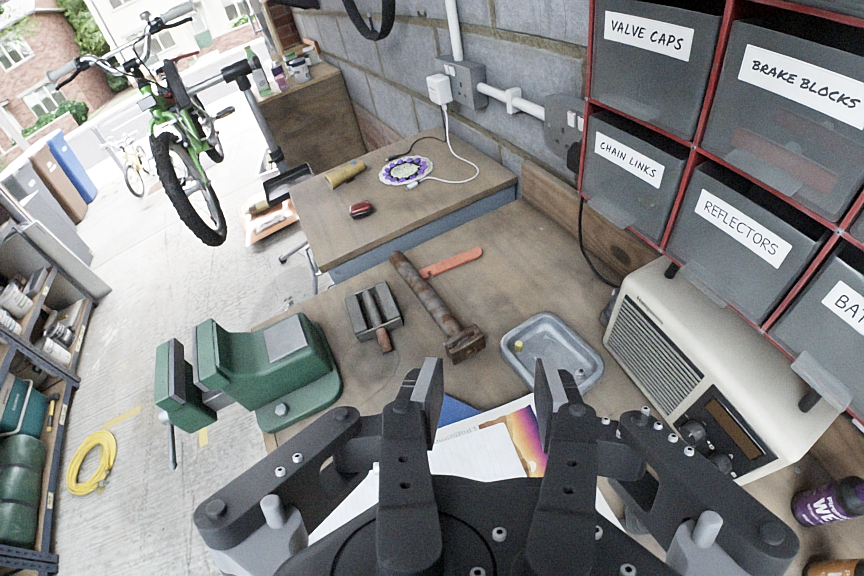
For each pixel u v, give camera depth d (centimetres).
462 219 74.2
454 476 8.6
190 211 85.2
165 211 304.5
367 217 71.9
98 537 115.1
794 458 21.9
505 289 57.9
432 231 72.6
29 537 101.6
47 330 180.5
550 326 51.1
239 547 6.8
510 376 48.0
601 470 10.0
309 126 175.4
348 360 54.0
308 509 9.0
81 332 198.8
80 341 194.4
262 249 228.9
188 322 196.2
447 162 80.8
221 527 6.6
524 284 57.9
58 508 124.8
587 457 7.9
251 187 293.0
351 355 54.6
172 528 117.4
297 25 212.6
